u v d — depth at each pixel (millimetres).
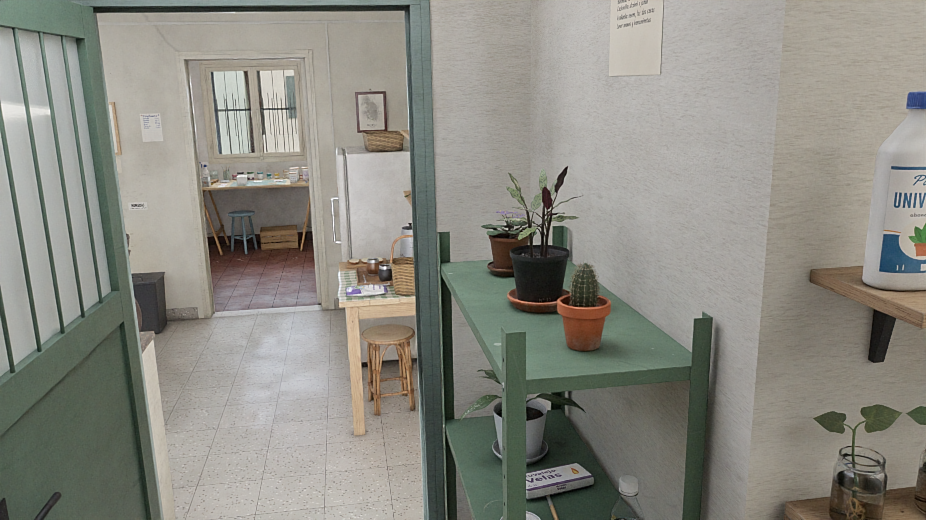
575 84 1791
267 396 4426
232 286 6903
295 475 3519
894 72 986
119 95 5481
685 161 1240
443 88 2171
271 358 5046
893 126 1005
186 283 5883
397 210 4609
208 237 8749
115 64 5427
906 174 880
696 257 1221
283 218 8852
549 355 1220
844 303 1057
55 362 1637
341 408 4239
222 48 5521
